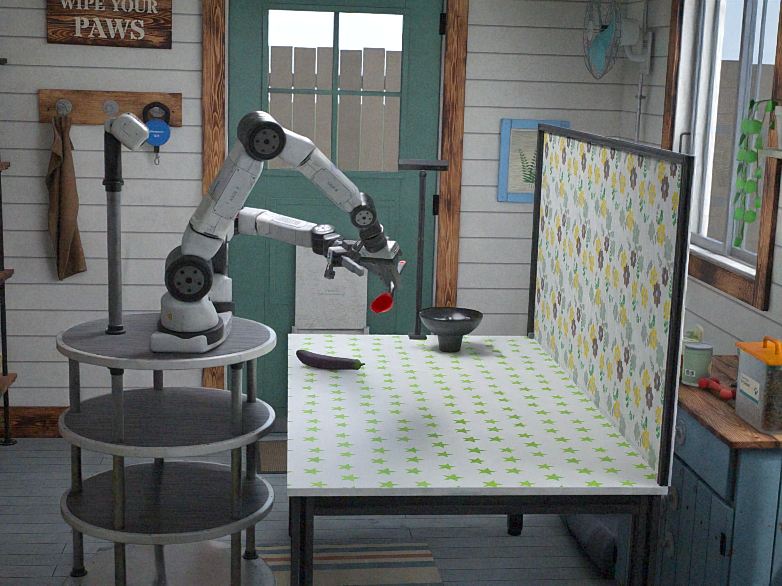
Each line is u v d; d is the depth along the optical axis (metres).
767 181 3.500
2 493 4.359
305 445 2.789
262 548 3.926
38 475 4.561
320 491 2.512
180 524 2.976
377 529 4.132
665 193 2.631
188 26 4.766
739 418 2.850
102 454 4.829
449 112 4.935
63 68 4.743
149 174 4.864
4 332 4.835
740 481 2.704
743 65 3.881
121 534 2.906
